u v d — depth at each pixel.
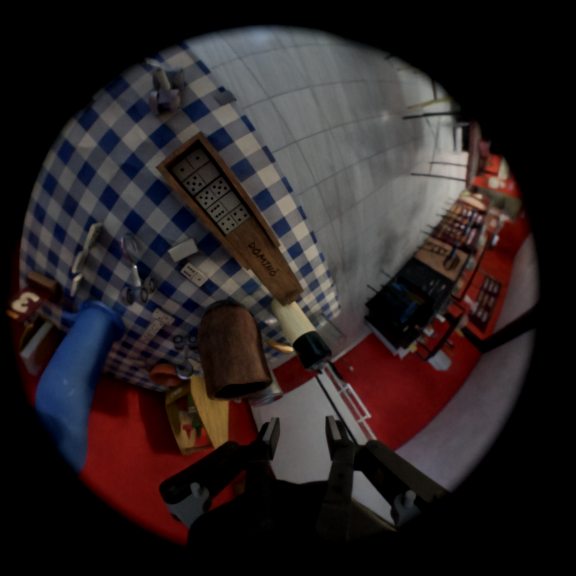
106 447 0.127
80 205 0.085
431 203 1.426
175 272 0.221
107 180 0.092
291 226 0.252
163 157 0.115
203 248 0.219
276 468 0.460
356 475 0.293
